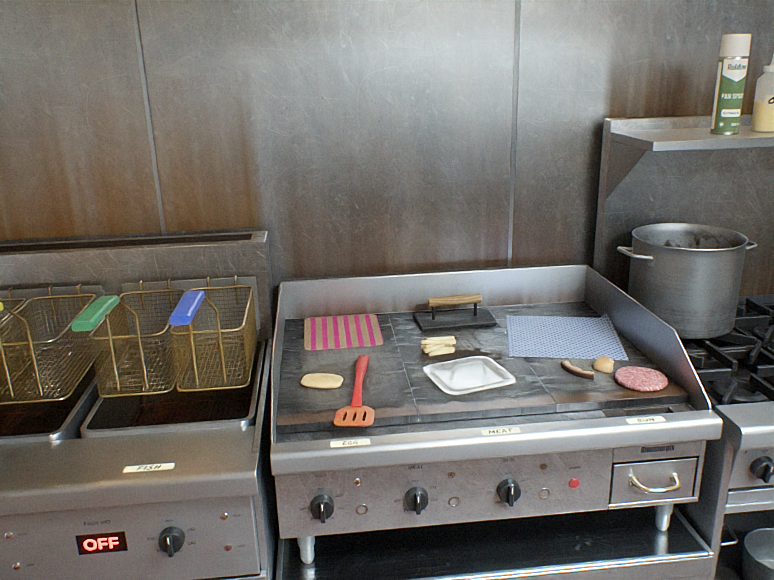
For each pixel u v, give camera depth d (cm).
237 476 126.9
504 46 187.1
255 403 153.1
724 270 170.6
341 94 186.5
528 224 203.8
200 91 182.5
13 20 172.6
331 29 181.1
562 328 185.5
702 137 169.3
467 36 185.2
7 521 126.9
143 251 177.6
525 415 146.1
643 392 150.0
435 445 132.4
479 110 191.8
